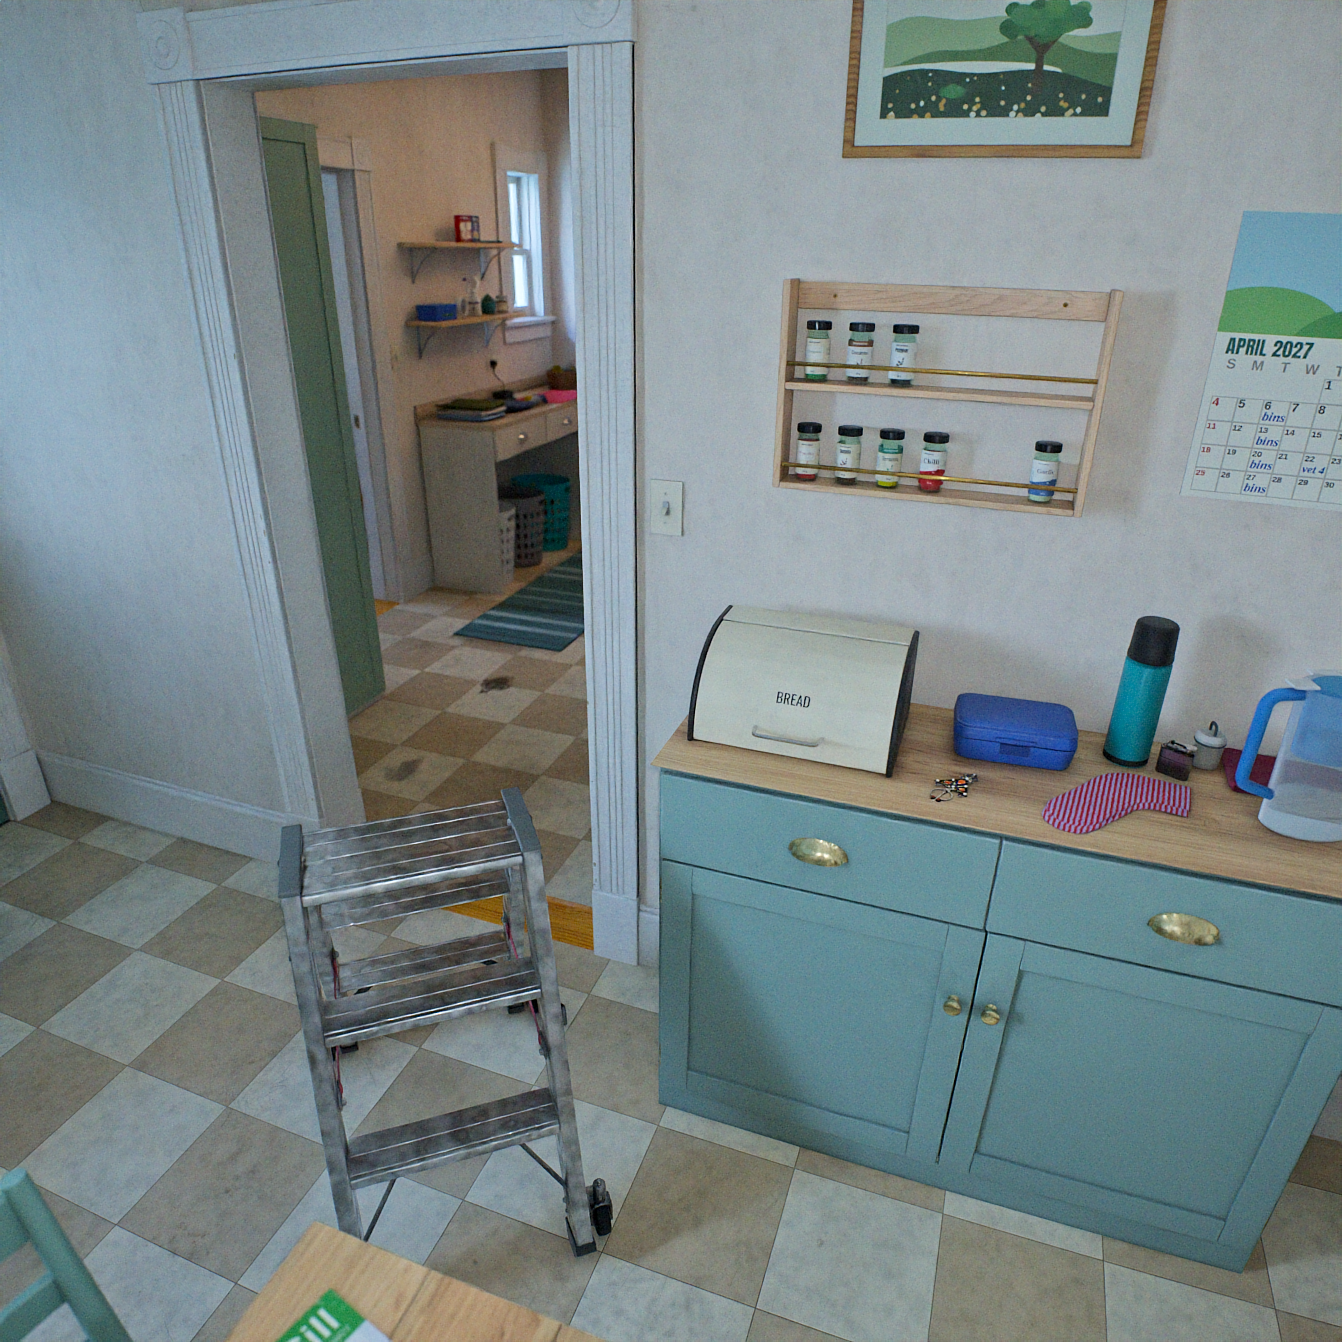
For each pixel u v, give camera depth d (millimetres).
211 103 1856
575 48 1544
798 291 1592
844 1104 1777
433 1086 2017
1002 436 1583
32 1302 874
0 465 2494
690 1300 1599
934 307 1528
